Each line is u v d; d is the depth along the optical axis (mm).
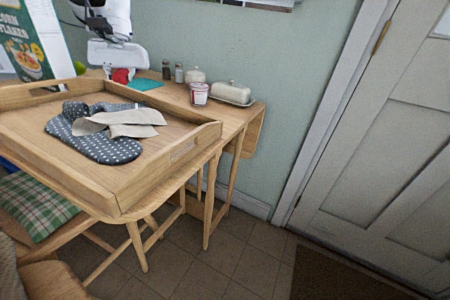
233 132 525
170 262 893
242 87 694
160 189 320
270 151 923
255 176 1044
